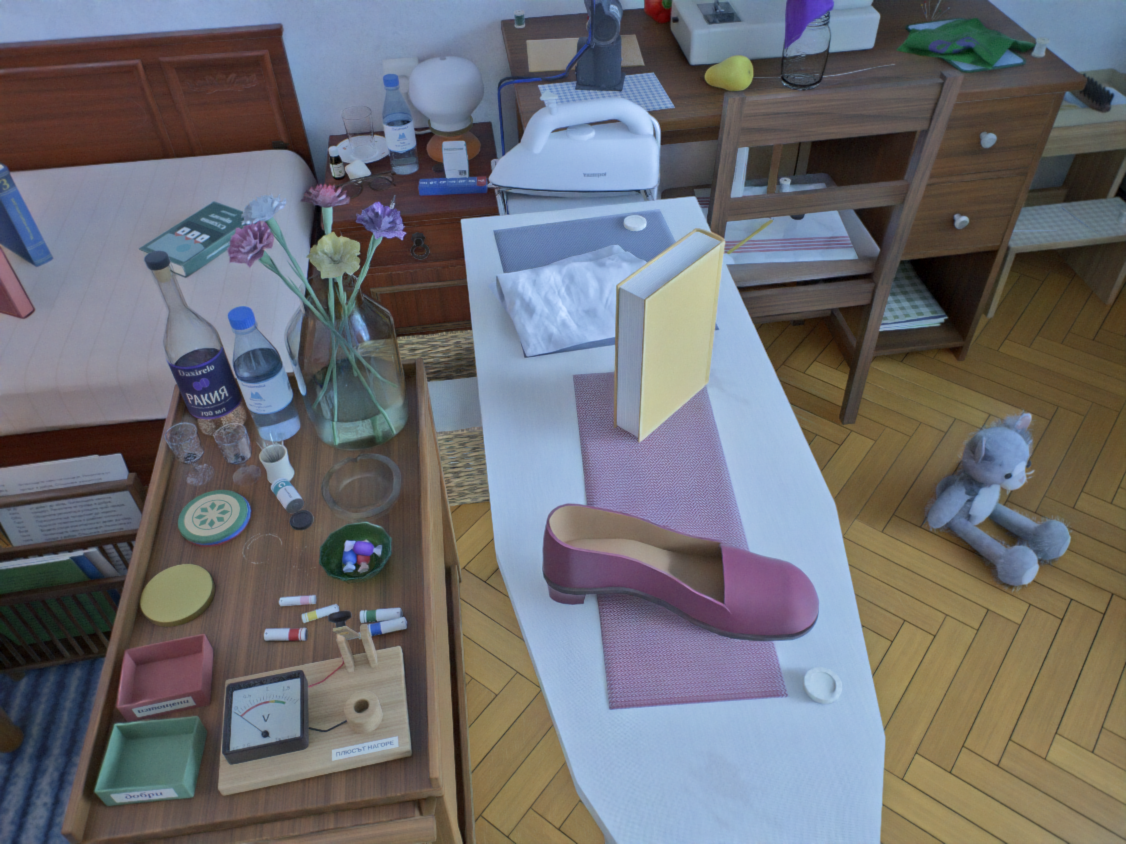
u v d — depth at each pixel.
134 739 1.021
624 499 0.921
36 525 1.720
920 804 1.542
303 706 0.991
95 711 1.018
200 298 1.755
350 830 0.885
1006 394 2.238
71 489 1.559
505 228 1.282
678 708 0.760
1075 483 2.031
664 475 0.943
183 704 1.036
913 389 2.260
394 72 2.131
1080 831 1.505
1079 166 2.517
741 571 0.800
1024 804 1.538
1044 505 1.989
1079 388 2.245
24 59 2.000
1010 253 2.316
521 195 1.362
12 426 1.659
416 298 2.136
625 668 0.786
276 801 0.969
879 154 2.022
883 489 2.033
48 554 1.760
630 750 0.735
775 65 1.883
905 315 2.302
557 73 1.887
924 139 1.648
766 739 0.739
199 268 1.819
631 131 1.330
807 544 0.876
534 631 0.816
